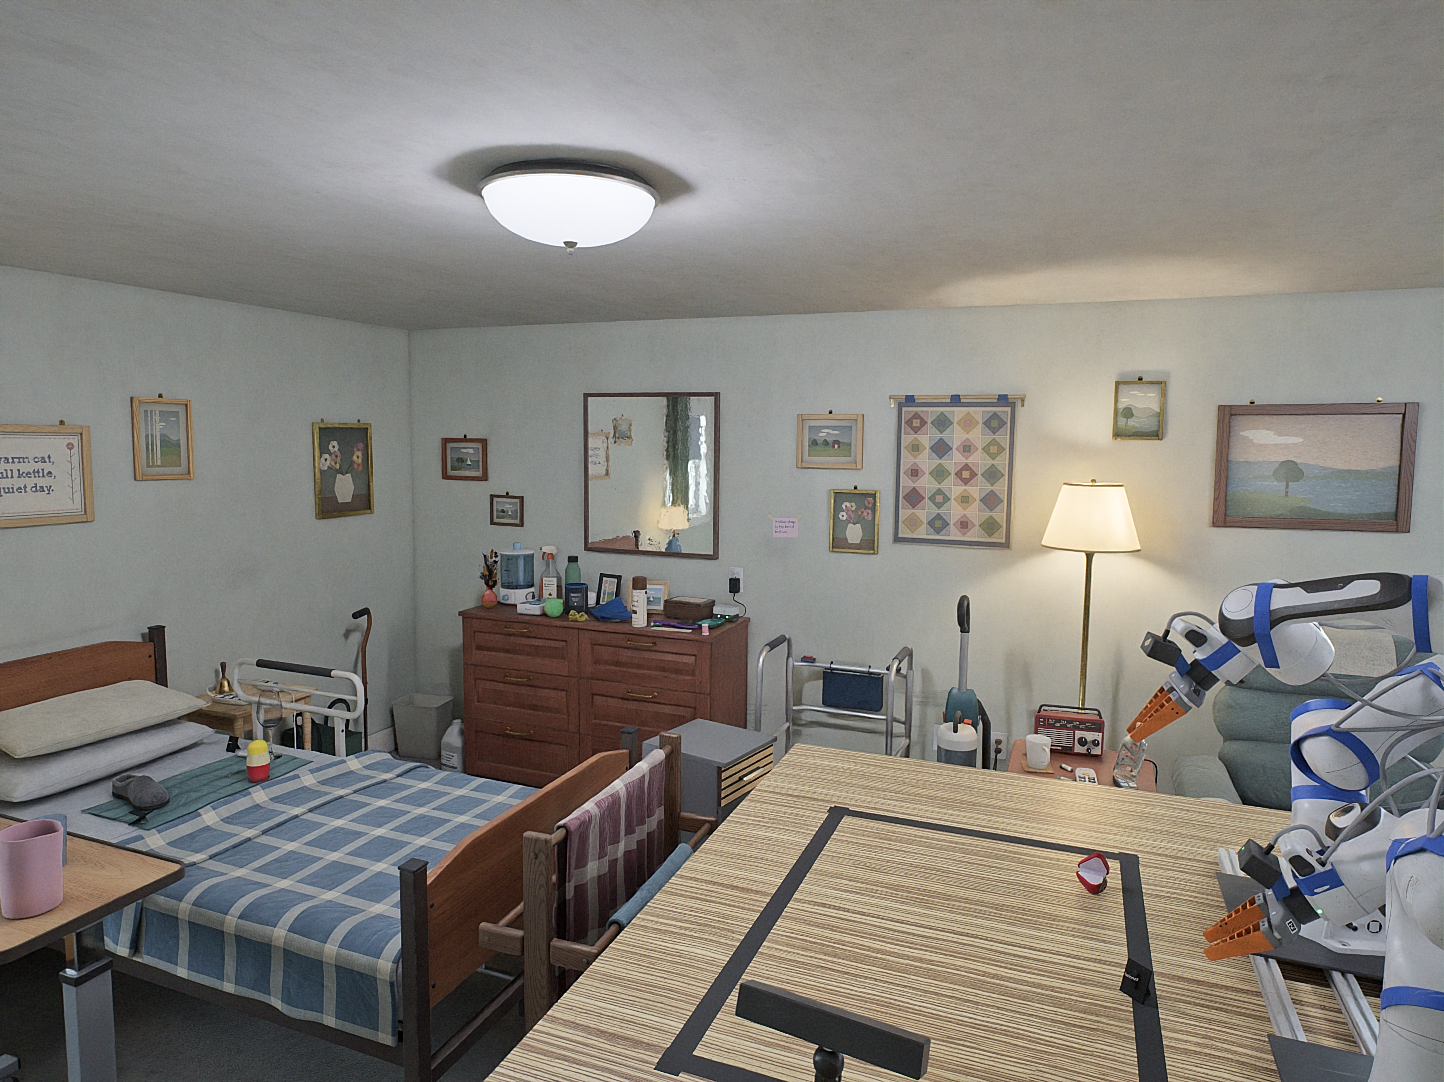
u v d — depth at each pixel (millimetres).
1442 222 2210
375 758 3029
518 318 4261
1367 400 3237
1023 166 1789
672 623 3947
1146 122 1534
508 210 1844
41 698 3110
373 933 2002
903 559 3913
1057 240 2452
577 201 1797
